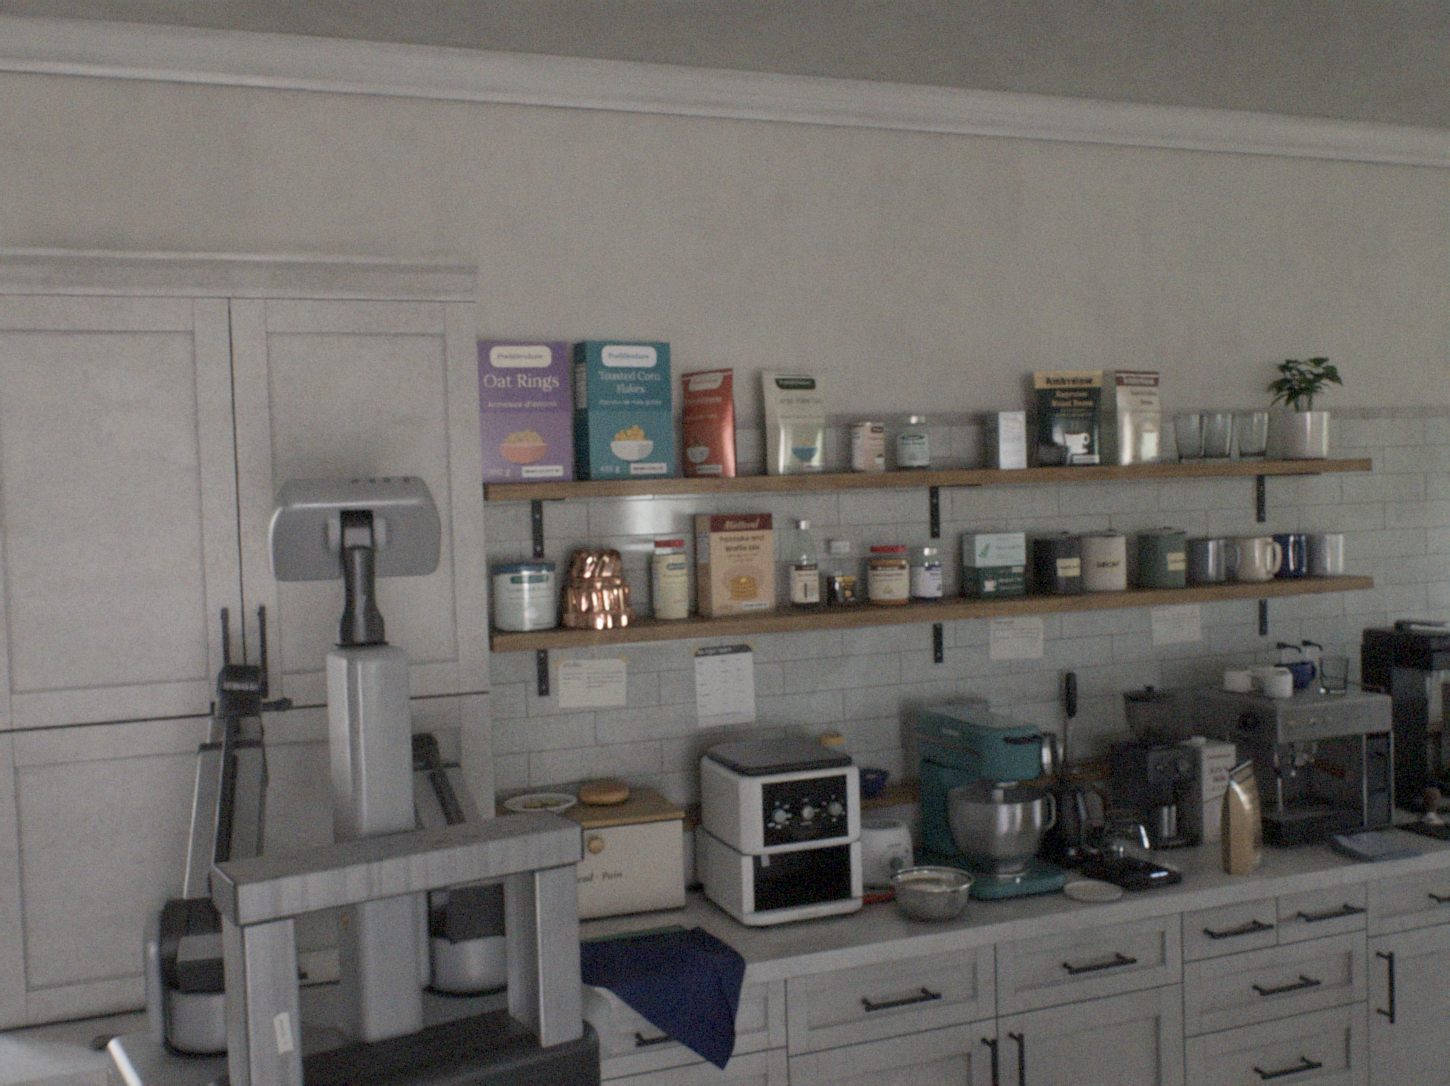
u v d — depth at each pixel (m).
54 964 2.365
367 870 1.610
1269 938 3.018
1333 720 3.249
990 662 3.441
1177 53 3.087
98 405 2.369
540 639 2.804
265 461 2.459
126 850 2.401
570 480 2.910
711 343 3.174
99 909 2.388
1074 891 2.920
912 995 2.721
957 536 3.400
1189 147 3.611
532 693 3.038
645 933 2.737
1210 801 3.275
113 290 2.368
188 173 2.777
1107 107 3.467
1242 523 3.703
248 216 2.818
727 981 2.520
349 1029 1.778
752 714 3.221
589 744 3.086
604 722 3.097
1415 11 2.847
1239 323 3.696
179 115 2.768
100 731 2.375
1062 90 3.358
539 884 1.731
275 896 1.554
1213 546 3.481
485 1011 1.853
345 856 1.635
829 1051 2.652
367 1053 1.697
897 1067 2.709
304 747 2.501
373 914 1.730
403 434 2.550
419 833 1.734
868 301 3.311
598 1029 1.884
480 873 1.684
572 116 3.048
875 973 2.683
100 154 2.720
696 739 3.174
